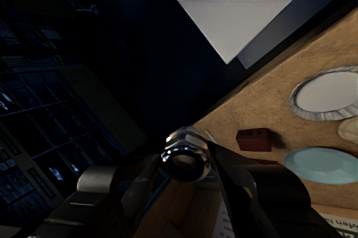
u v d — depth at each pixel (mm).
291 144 266
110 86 2717
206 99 1185
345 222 247
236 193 72
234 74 898
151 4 1029
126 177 58
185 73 1183
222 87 1013
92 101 2379
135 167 66
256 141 267
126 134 2448
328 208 282
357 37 150
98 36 1888
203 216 527
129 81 2013
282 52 614
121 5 1251
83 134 2029
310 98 206
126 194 78
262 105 262
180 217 600
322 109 204
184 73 1191
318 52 175
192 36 949
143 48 1378
